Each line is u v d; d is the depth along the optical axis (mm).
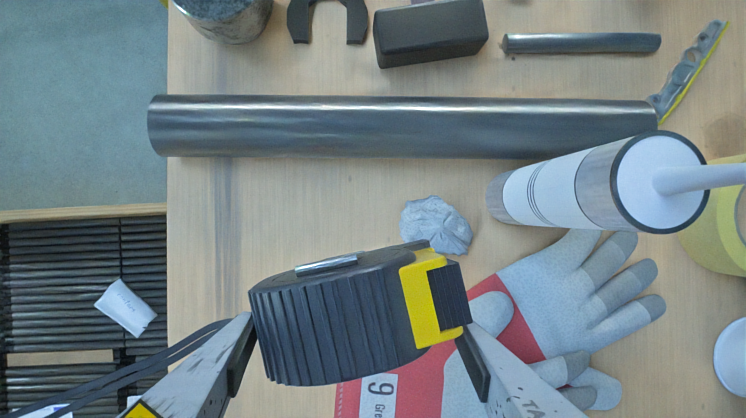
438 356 364
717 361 401
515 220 355
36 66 1273
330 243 400
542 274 370
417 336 123
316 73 404
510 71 408
